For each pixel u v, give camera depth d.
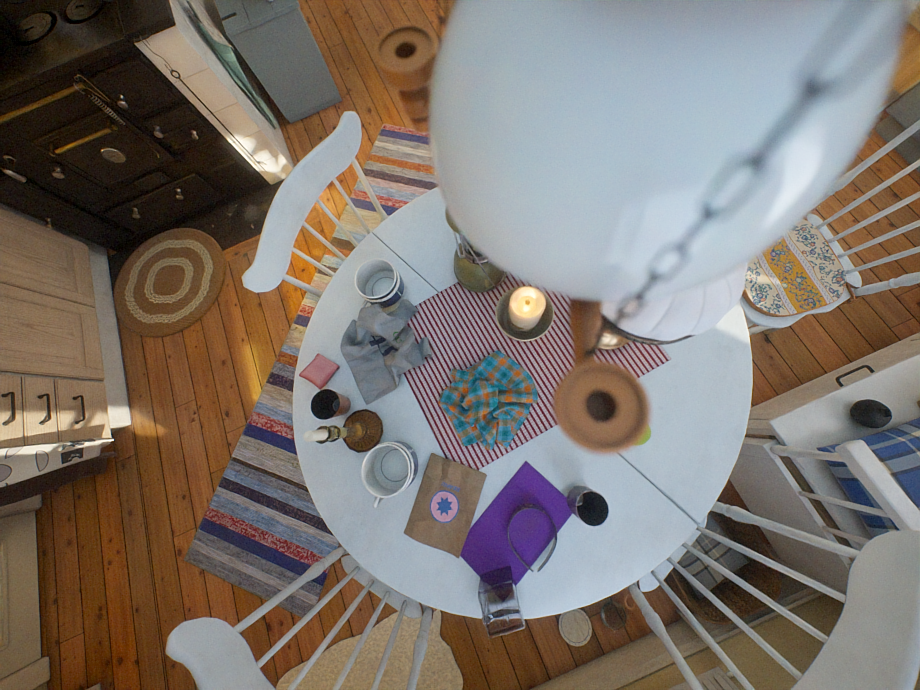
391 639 0.854
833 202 1.625
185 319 1.834
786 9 0.124
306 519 1.507
